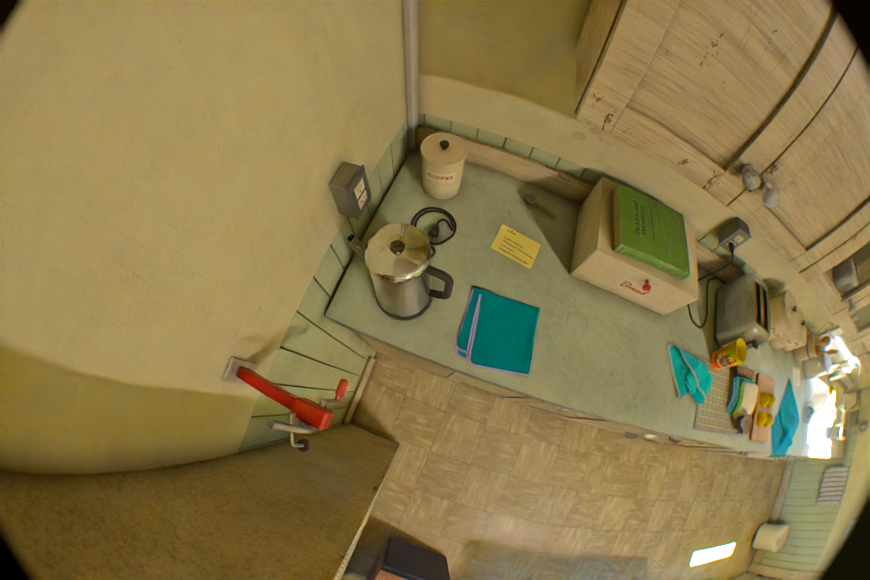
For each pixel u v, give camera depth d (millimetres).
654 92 266
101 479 160
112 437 198
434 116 840
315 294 697
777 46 86
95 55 86
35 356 99
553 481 1369
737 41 130
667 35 190
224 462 434
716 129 247
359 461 884
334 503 506
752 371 640
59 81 64
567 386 702
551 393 697
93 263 166
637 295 732
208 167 281
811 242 227
